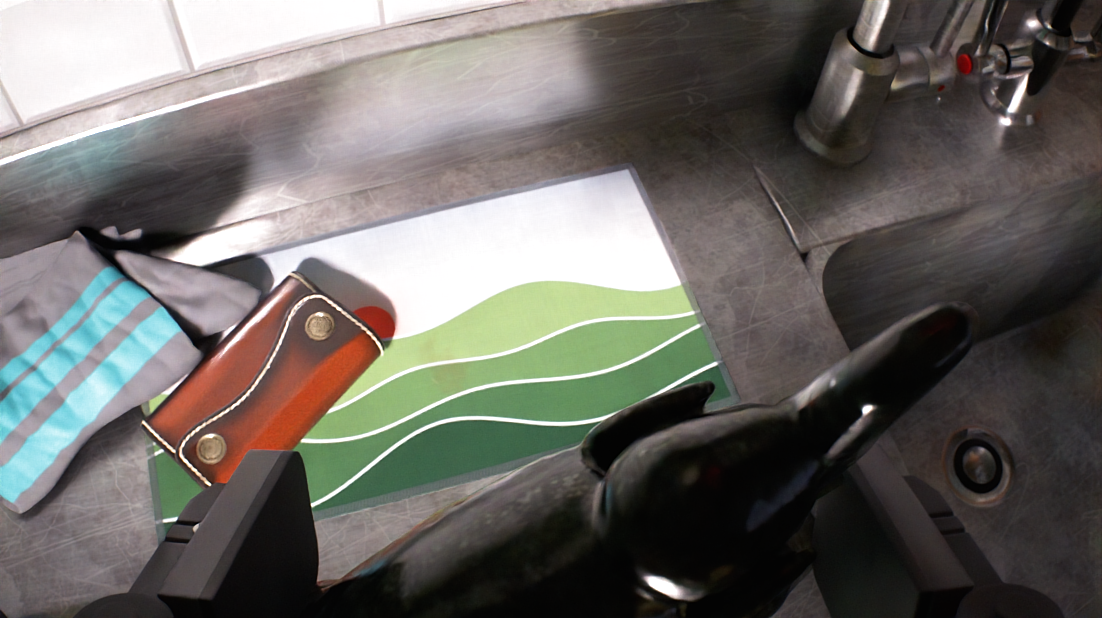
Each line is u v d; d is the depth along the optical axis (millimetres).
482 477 396
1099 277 741
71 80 364
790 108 538
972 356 759
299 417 385
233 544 89
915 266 552
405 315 440
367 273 452
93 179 397
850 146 507
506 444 406
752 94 522
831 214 493
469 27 416
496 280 454
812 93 539
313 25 398
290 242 460
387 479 393
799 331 450
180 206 439
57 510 370
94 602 75
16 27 325
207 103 388
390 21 413
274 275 448
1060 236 610
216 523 93
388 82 420
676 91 498
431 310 442
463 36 413
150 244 454
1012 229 561
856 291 552
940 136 536
